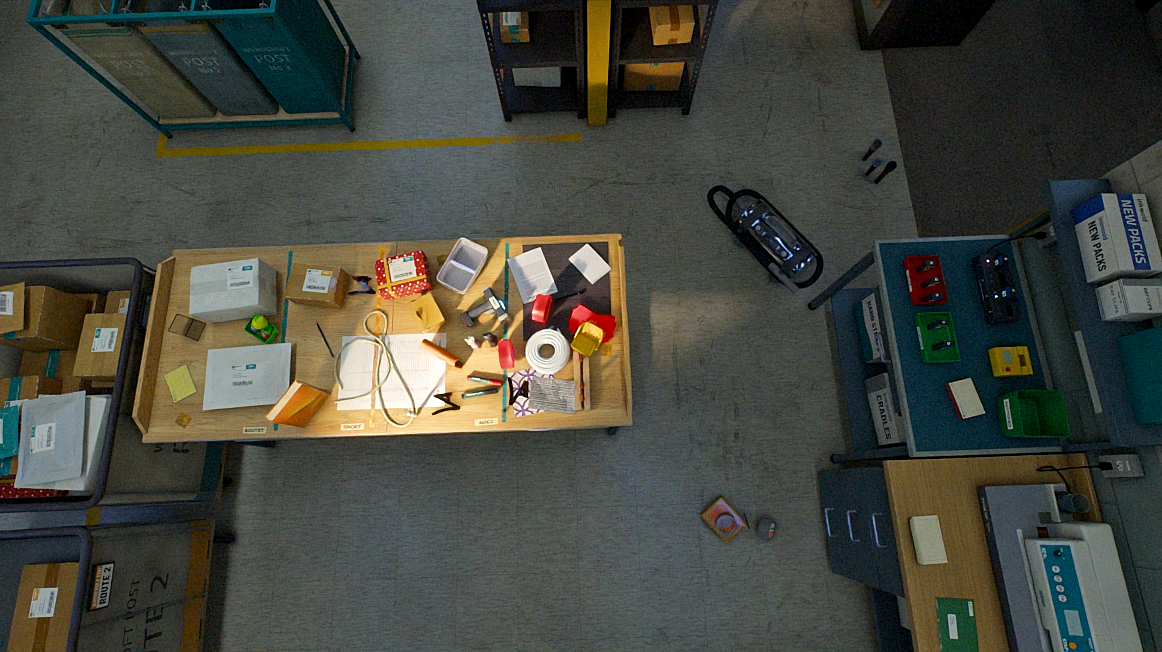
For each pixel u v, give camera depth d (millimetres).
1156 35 3686
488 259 2449
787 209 3432
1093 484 2121
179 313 2402
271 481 3057
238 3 3055
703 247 3375
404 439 3106
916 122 3576
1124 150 3508
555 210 3448
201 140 3602
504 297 2404
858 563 2533
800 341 3221
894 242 2448
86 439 2268
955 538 2138
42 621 2198
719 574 2912
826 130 3568
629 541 2958
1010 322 2330
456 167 3531
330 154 3565
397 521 2996
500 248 2462
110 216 3472
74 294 2640
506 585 2910
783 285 3308
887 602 2696
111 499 2241
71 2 2918
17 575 2307
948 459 2213
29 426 2234
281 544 2974
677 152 3540
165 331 2383
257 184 3517
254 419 2284
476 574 2925
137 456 2354
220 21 2802
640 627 2853
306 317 2391
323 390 2302
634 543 2955
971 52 3704
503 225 3427
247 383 2258
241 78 3184
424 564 2940
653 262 3354
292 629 2869
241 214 3465
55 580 2235
